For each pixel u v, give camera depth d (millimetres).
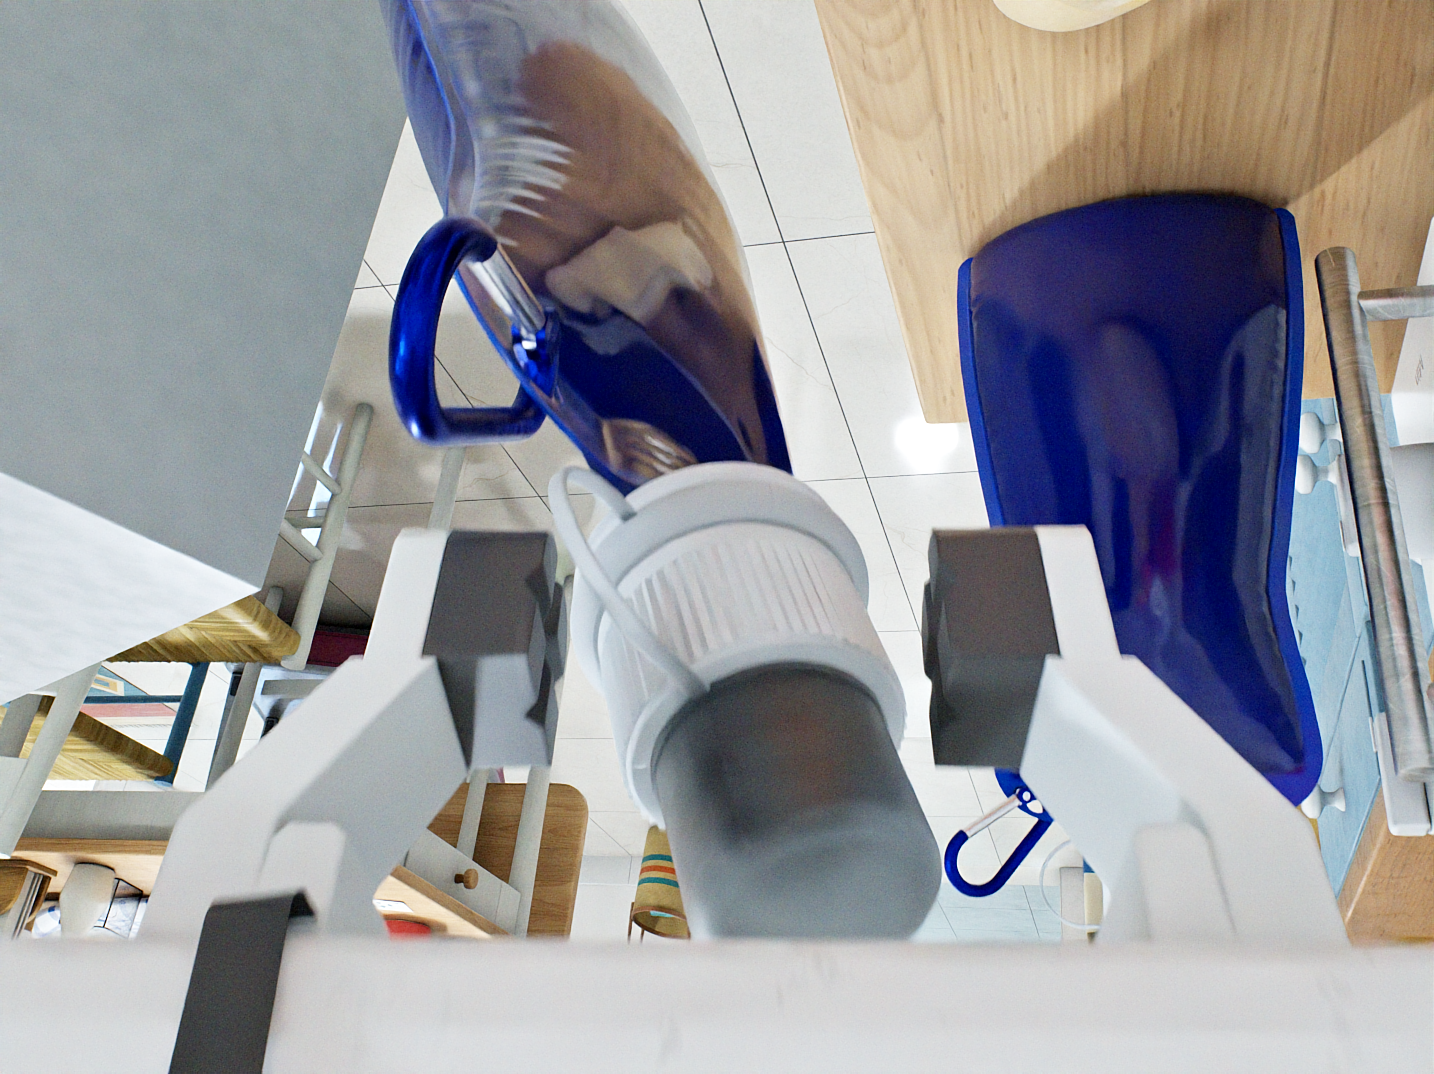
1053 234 487
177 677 3458
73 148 840
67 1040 85
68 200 828
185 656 2064
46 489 767
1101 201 490
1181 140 464
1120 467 430
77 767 2635
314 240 960
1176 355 444
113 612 906
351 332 2079
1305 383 572
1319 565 1281
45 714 2373
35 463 767
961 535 126
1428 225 486
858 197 1713
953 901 4539
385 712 114
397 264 1924
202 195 900
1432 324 467
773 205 1741
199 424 851
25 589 888
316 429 2336
